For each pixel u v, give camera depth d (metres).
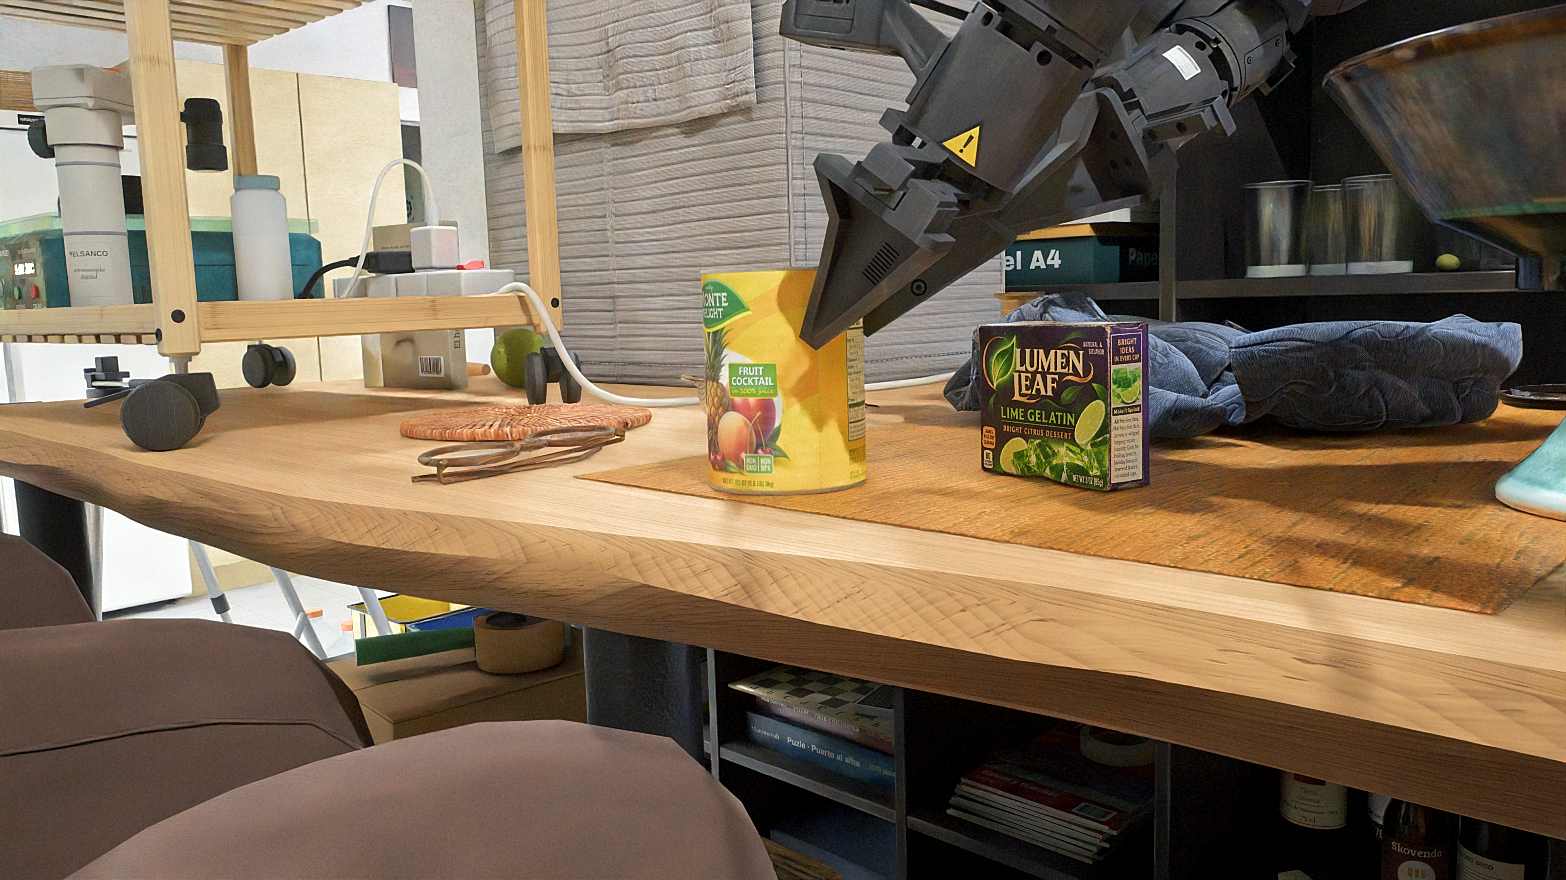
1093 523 0.441
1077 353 0.508
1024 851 1.411
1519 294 1.276
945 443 0.679
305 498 0.567
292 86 4.761
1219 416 0.634
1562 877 0.998
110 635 0.533
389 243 1.264
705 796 0.435
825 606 0.389
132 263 1.082
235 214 1.070
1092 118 0.564
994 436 0.563
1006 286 1.326
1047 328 0.524
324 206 4.887
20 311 0.960
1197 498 0.484
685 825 0.426
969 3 1.203
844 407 0.528
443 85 2.793
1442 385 0.642
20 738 0.506
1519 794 0.266
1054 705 0.361
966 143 0.472
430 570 0.505
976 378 0.739
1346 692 0.287
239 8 1.162
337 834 0.335
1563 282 0.413
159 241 0.765
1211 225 1.233
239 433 0.871
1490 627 0.301
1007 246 0.556
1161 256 1.189
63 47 4.679
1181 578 0.361
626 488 0.564
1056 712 0.365
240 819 0.317
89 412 1.101
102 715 0.526
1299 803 1.366
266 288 1.076
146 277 1.091
